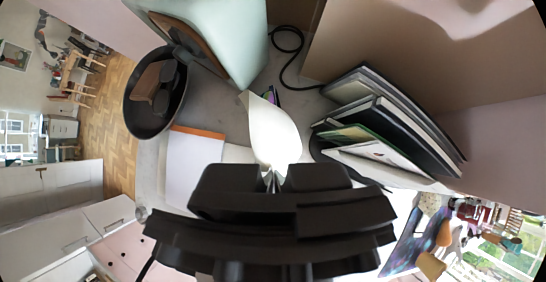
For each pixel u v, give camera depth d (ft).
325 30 0.419
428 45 0.228
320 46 0.525
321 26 0.406
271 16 0.793
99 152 4.408
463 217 0.537
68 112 3.996
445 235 0.604
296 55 0.849
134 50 1.468
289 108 0.879
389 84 0.319
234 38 0.404
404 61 0.365
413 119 0.305
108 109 4.365
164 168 0.906
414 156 0.454
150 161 0.945
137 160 0.957
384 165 0.465
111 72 4.424
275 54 0.888
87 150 4.552
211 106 0.911
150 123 0.856
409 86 0.483
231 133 0.900
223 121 0.905
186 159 0.861
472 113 0.266
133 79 0.768
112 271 1.232
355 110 0.470
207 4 0.240
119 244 2.020
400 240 0.786
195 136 0.858
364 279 0.809
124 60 4.346
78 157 4.703
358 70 0.338
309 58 0.646
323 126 0.649
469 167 0.266
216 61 0.481
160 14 0.286
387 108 0.318
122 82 4.305
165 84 0.770
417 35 0.227
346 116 0.531
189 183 0.859
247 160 0.865
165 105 0.696
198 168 0.855
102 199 4.273
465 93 0.246
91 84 4.634
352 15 0.301
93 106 4.531
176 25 0.289
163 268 2.189
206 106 0.914
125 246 2.099
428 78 0.353
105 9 0.487
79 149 4.592
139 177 0.955
